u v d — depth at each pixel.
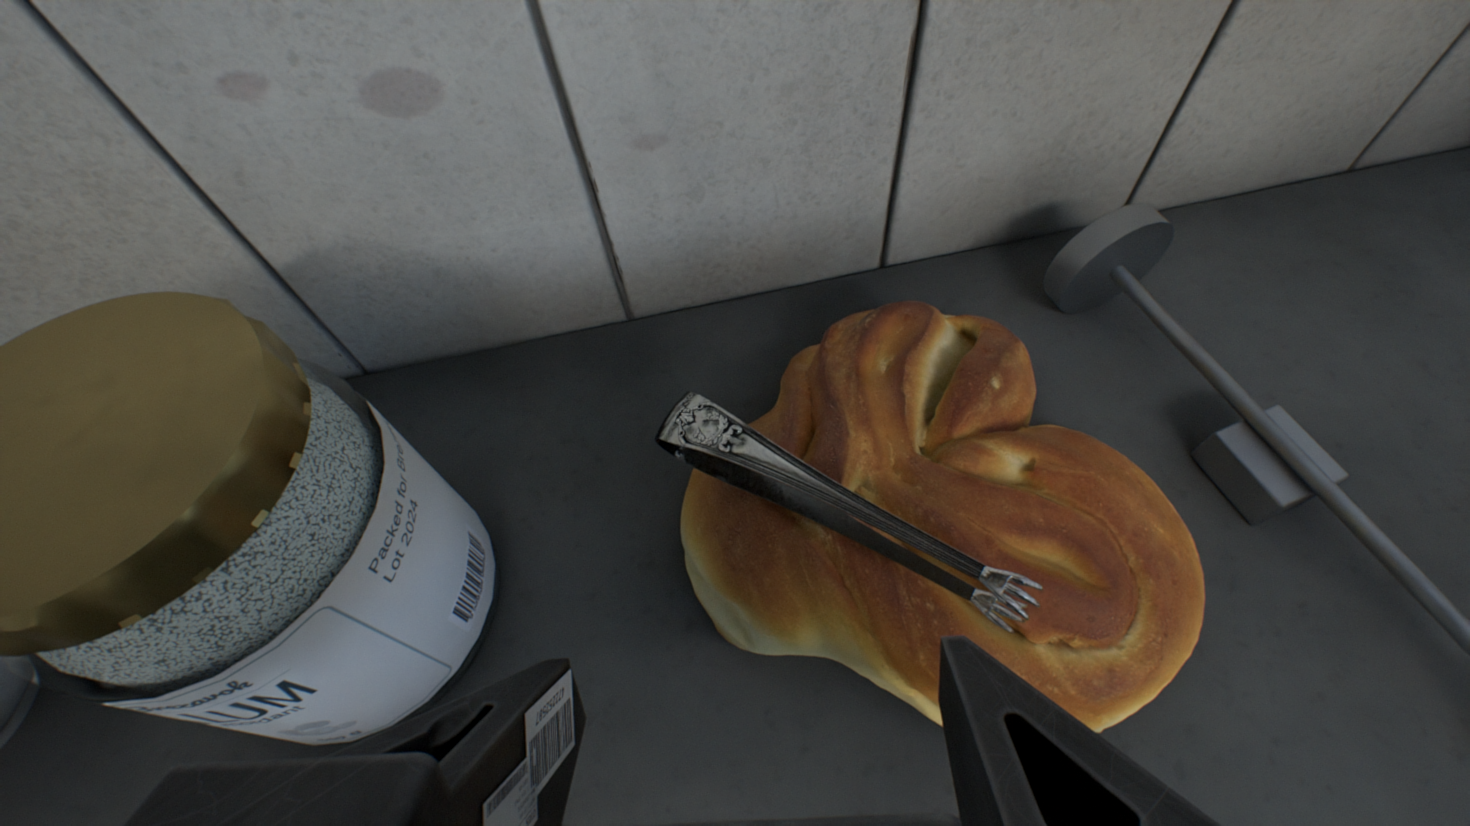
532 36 0.193
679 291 0.291
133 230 0.215
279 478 0.132
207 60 0.180
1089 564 0.174
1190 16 0.234
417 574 0.174
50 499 0.120
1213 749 0.191
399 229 0.235
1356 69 0.271
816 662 0.210
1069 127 0.263
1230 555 0.221
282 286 0.247
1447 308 0.270
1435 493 0.228
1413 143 0.316
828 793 0.191
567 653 0.217
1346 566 0.216
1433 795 0.182
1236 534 0.224
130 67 0.177
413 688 0.190
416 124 0.206
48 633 0.113
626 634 0.219
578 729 0.121
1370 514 0.225
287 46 0.181
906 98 0.242
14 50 0.169
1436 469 0.233
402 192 0.224
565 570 0.232
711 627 0.218
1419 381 0.252
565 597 0.227
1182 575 0.175
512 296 0.273
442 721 0.098
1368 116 0.295
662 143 0.230
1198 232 0.302
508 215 0.240
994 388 0.206
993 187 0.281
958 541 0.178
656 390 0.272
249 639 0.141
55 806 0.201
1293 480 0.216
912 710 0.201
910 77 0.236
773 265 0.291
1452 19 0.260
